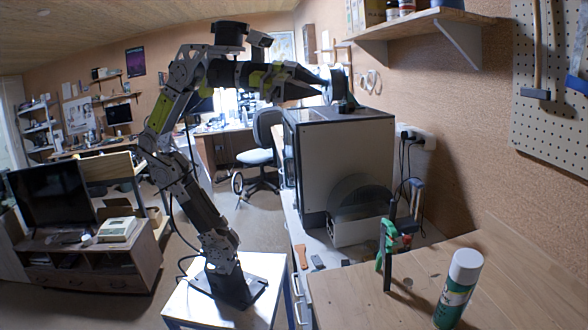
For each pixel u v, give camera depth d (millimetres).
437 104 932
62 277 1427
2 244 1321
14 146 3097
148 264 1657
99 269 1497
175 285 1767
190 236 2408
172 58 3736
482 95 681
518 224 574
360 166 1033
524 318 376
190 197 587
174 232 2480
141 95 3839
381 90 1407
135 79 3737
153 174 568
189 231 2493
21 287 1459
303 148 977
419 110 1068
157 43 3614
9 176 1343
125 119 3641
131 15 2532
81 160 1622
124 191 3491
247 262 795
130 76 3701
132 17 2622
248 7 3313
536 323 351
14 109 3092
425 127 1042
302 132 957
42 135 3576
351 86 1838
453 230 902
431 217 1059
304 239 1053
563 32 333
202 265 785
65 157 3370
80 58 3419
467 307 462
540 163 490
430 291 537
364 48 1225
